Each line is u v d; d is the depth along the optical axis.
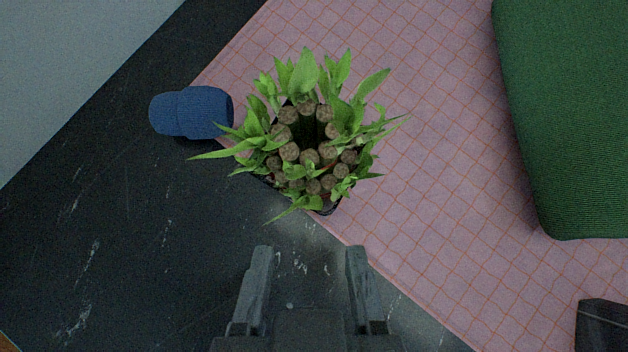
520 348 0.387
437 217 0.412
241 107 0.436
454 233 0.409
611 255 0.405
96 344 0.386
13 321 0.390
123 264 0.402
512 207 0.415
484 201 0.416
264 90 0.241
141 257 0.403
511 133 0.431
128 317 0.391
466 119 0.434
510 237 0.408
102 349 0.385
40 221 0.410
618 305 0.359
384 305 0.395
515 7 0.377
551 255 0.405
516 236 0.409
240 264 0.402
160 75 0.444
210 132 0.388
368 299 0.156
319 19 0.458
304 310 0.120
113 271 0.400
